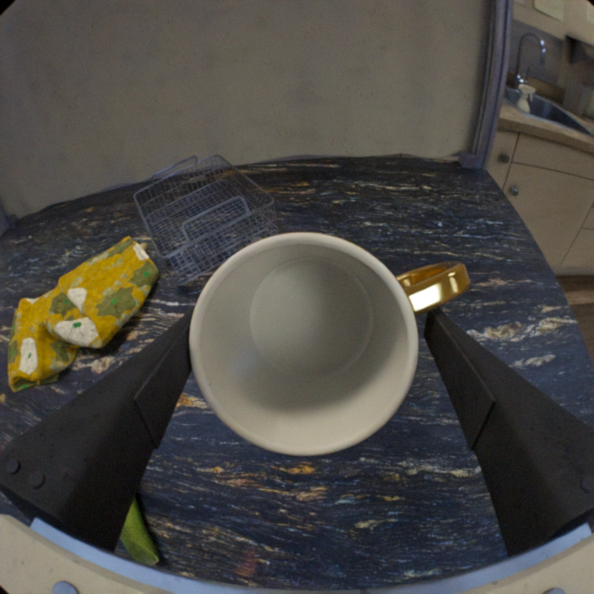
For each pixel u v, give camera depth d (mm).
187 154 767
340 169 741
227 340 147
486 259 534
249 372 159
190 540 300
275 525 314
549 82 1003
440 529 287
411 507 312
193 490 343
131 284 533
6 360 476
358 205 647
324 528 308
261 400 144
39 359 424
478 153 693
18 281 628
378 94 638
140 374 83
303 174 737
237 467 362
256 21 496
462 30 470
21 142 634
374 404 121
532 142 833
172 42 515
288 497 336
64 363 450
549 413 59
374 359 159
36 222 804
